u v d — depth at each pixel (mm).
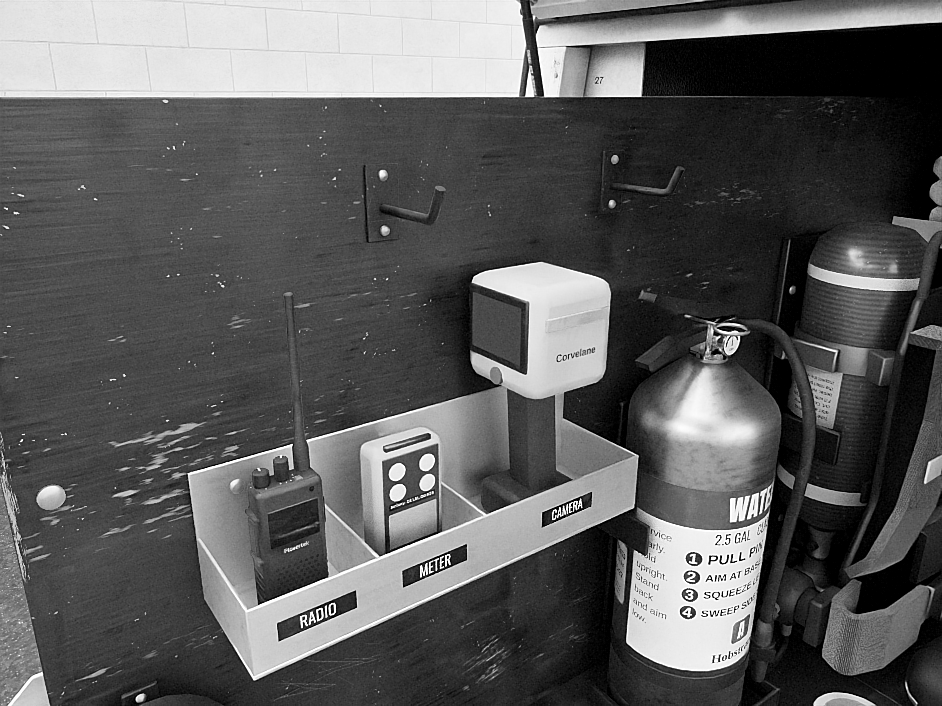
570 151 807
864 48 1713
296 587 642
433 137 701
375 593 642
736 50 1450
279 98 606
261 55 3873
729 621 903
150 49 3562
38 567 591
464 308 777
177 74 3660
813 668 1100
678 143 907
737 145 976
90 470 595
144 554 640
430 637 877
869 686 1069
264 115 602
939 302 989
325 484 728
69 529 597
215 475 656
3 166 507
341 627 629
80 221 544
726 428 820
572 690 1056
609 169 843
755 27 1059
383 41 4251
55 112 517
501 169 758
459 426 812
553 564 979
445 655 901
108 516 613
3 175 509
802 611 1038
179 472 639
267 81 3925
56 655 618
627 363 960
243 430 664
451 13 4461
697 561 870
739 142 977
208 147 583
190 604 679
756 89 1519
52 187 528
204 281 609
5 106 499
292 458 698
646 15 1190
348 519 756
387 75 4321
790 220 1097
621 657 978
